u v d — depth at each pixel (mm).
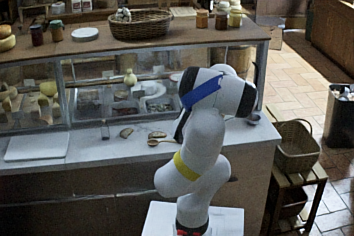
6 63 1590
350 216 2502
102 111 2144
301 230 2421
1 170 1573
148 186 1847
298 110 3744
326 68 4627
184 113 1274
